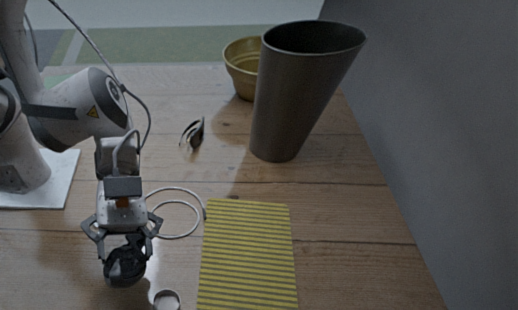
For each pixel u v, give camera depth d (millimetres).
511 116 650
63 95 496
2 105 721
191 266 764
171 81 1242
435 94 839
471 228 725
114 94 509
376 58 1088
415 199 892
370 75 1117
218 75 1253
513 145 644
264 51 737
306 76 728
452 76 790
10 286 753
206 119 1093
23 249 813
